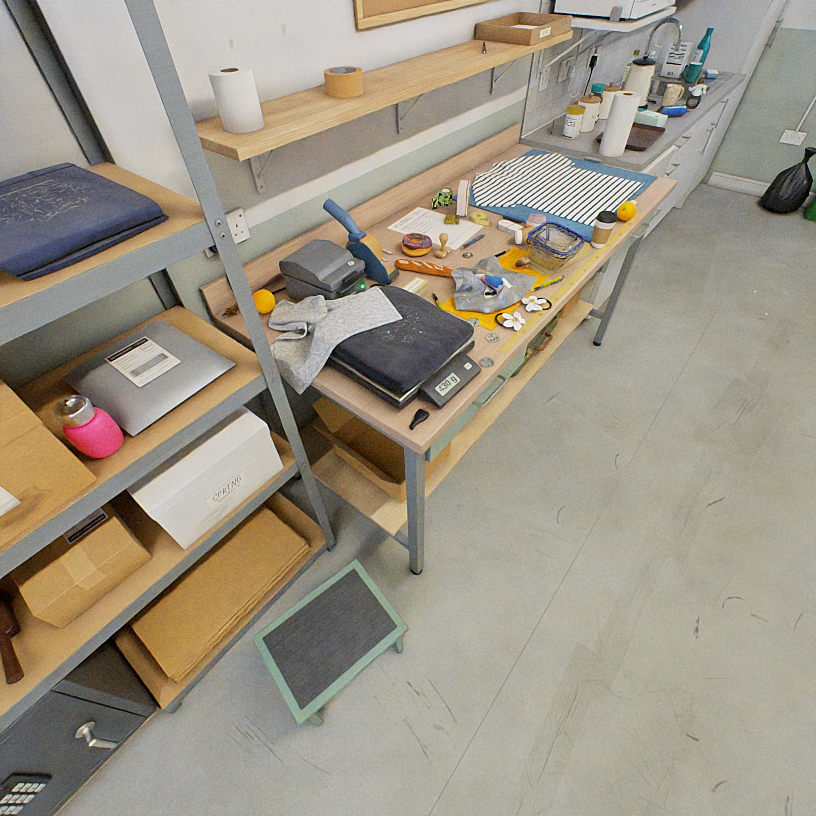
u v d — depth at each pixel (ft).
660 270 10.011
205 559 5.223
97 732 3.857
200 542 3.690
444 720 4.519
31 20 2.480
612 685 4.696
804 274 9.800
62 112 2.779
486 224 5.368
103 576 3.305
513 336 3.963
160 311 3.880
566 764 4.270
